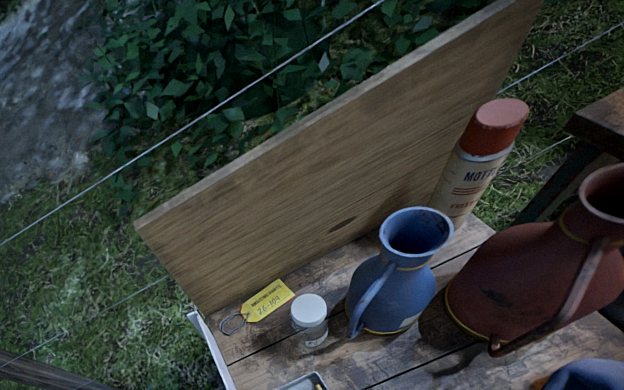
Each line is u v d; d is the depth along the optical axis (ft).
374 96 1.164
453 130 1.450
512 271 1.207
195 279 1.756
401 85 1.163
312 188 1.460
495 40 1.137
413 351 1.608
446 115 1.359
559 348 1.395
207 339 1.651
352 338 1.616
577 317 1.178
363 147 1.354
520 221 2.462
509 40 1.156
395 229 1.259
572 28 4.802
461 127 1.451
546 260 1.119
